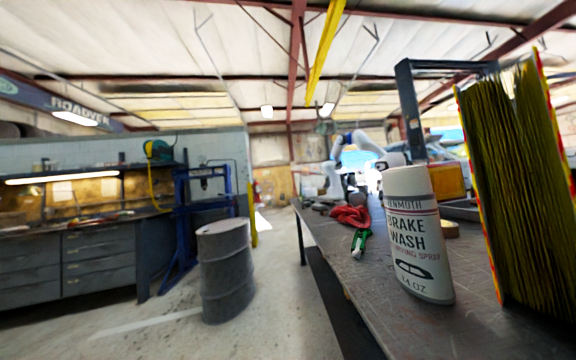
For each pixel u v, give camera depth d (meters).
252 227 2.146
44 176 1.627
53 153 1.849
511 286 0.151
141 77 3.561
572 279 0.127
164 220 1.620
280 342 0.792
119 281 1.247
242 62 3.531
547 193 0.132
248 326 0.908
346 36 3.212
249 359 0.730
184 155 2.052
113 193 1.884
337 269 0.251
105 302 1.314
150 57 3.120
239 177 2.187
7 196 1.713
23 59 2.555
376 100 5.471
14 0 2.111
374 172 5.361
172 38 2.795
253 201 2.270
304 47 2.305
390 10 2.924
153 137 2.051
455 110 7.303
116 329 1.010
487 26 3.361
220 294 0.965
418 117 2.896
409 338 0.134
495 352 0.117
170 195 1.988
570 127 8.896
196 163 2.109
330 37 1.398
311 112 6.155
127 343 0.897
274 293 1.162
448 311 0.155
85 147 1.910
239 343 0.813
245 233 1.167
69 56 2.870
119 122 4.901
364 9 2.831
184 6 2.428
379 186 5.386
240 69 3.714
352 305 0.776
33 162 1.650
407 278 0.185
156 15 2.460
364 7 2.812
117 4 2.293
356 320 0.692
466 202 0.484
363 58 3.824
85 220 1.344
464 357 0.116
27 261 1.164
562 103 8.551
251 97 4.780
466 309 0.154
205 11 2.526
